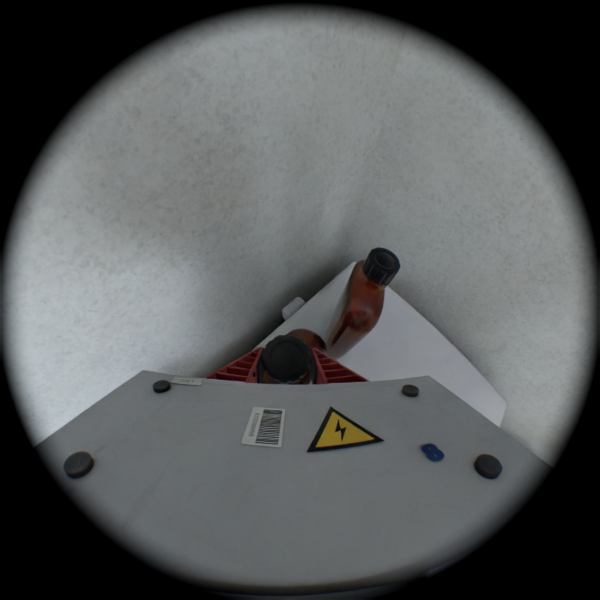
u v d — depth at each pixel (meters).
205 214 0.169
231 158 0.144
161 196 0.123
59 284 0.090
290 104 0.135
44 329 0.090
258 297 0.368
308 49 0.094
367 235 0.445
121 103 0.057
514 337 0.272
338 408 0.051
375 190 0.347
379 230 0.409
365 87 0.162
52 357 0.105
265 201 0.216
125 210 0.107
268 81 0.105
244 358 0.122
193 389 0.055
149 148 0.090
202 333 0.302
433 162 0.229
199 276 0.219
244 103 0.110
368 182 0.346
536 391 0.261
